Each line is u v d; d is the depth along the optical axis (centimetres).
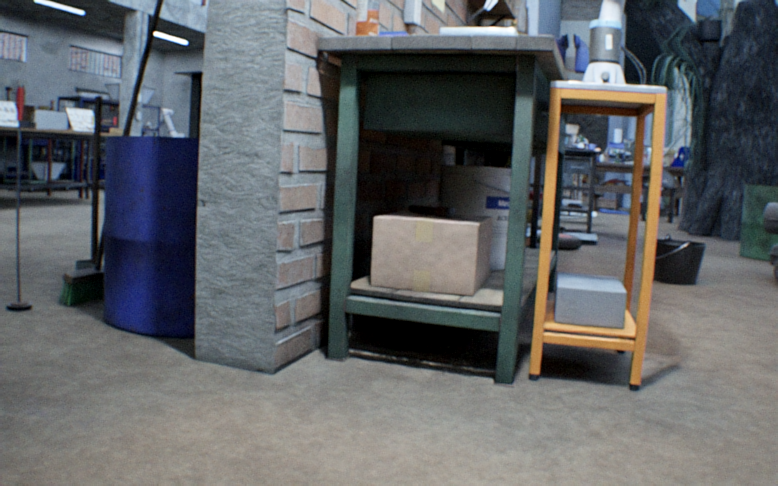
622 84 172.9
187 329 190.7
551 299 284.3
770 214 376.6
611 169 1070.2
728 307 281.7
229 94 160.8
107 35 1244.0
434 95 170.0
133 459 109.9
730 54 681.8
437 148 300.8
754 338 223.3
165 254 187.2
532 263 251.0
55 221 485.2
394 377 167.4
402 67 166.7
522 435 132.6
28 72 1065.7
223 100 161.5
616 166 1062.3
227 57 160.2
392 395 153.8
